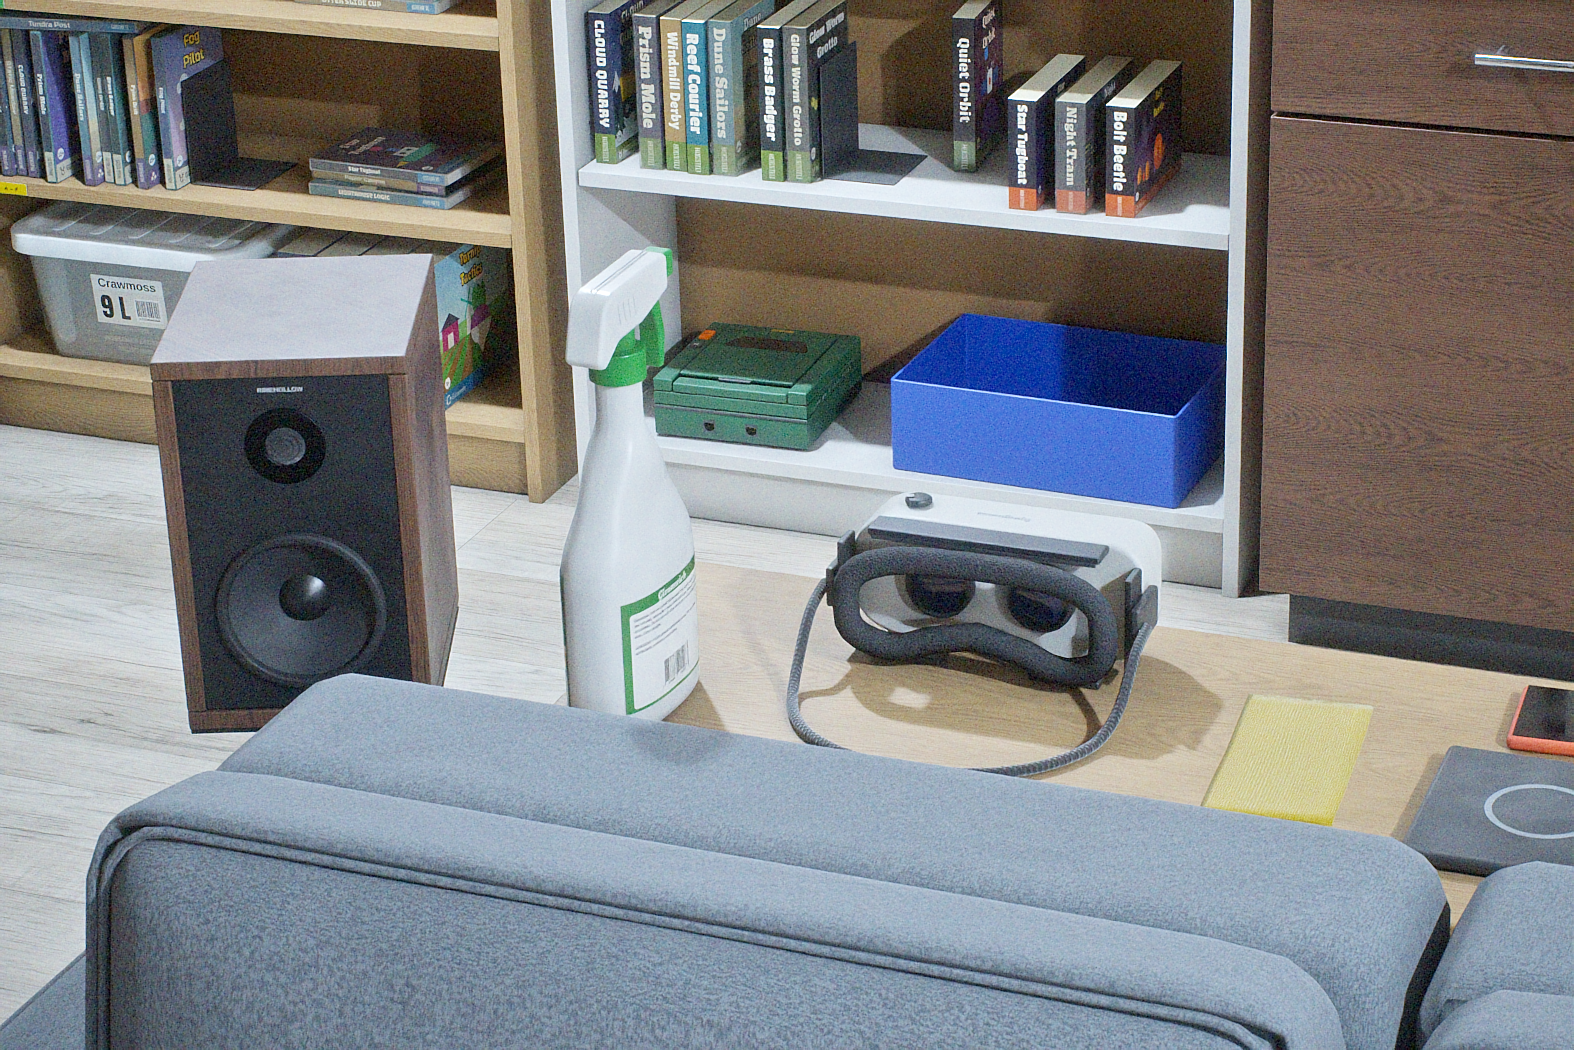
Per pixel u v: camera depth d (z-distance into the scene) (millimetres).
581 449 4149
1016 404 3928
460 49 4317
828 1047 1606
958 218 3854
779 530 4108
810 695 2098
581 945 1654
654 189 3983
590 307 1965
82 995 2020
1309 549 3675
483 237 4093
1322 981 1659
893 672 2123
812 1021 1610
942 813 1791
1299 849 1746
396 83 4370
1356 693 2078
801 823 1786
